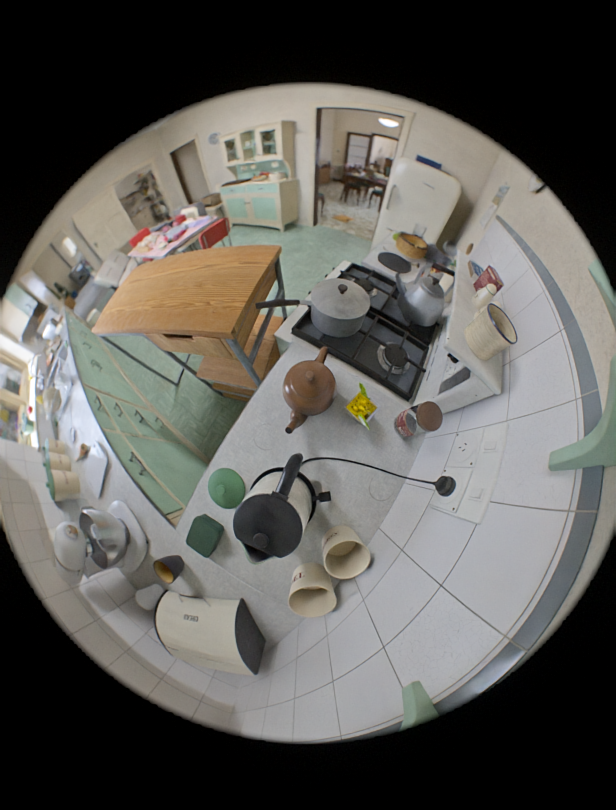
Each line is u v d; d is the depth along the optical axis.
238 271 0.555
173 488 0.667
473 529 0.186
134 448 0.668
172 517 0.501
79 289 2.348
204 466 1.158
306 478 0.468
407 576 0.242
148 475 0.595
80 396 0.534
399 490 0.482
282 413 0.527
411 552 0.282
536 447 0.138
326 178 2.598
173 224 1.069
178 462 0.925
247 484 0.483
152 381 1.502
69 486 0.362
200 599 0.340
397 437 0.516
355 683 0.085
